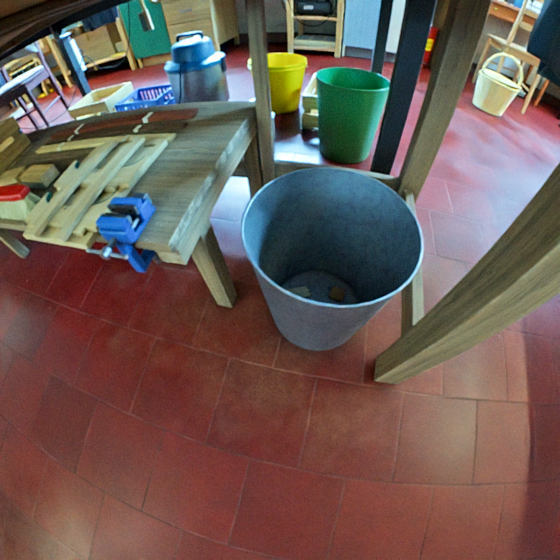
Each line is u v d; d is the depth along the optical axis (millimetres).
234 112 497
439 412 495
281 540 389
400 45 399
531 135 1154
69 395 541
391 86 493
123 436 498
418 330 361
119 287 695
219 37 1768
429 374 540
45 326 640
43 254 788
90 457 468
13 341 616
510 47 1022
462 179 876
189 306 656
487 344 559
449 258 693
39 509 385
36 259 779
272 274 595
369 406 518
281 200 474
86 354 597
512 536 319
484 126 1142
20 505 380
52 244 808
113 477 449
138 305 663
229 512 421
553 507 326
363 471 451
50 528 365
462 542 341
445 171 899
